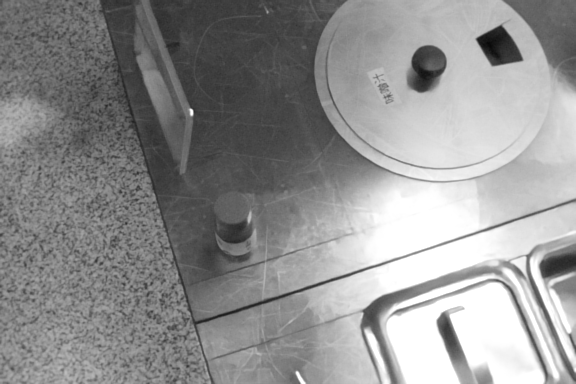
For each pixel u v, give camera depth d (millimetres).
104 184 905
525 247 877
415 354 834
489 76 949
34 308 852
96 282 863
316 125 932
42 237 882
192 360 832
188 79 955
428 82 946
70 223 888
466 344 805
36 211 893
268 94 947
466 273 860
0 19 989
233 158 916
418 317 848
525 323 842
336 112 935
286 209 894
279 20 985
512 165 913
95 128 931
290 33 978
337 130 926
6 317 848
